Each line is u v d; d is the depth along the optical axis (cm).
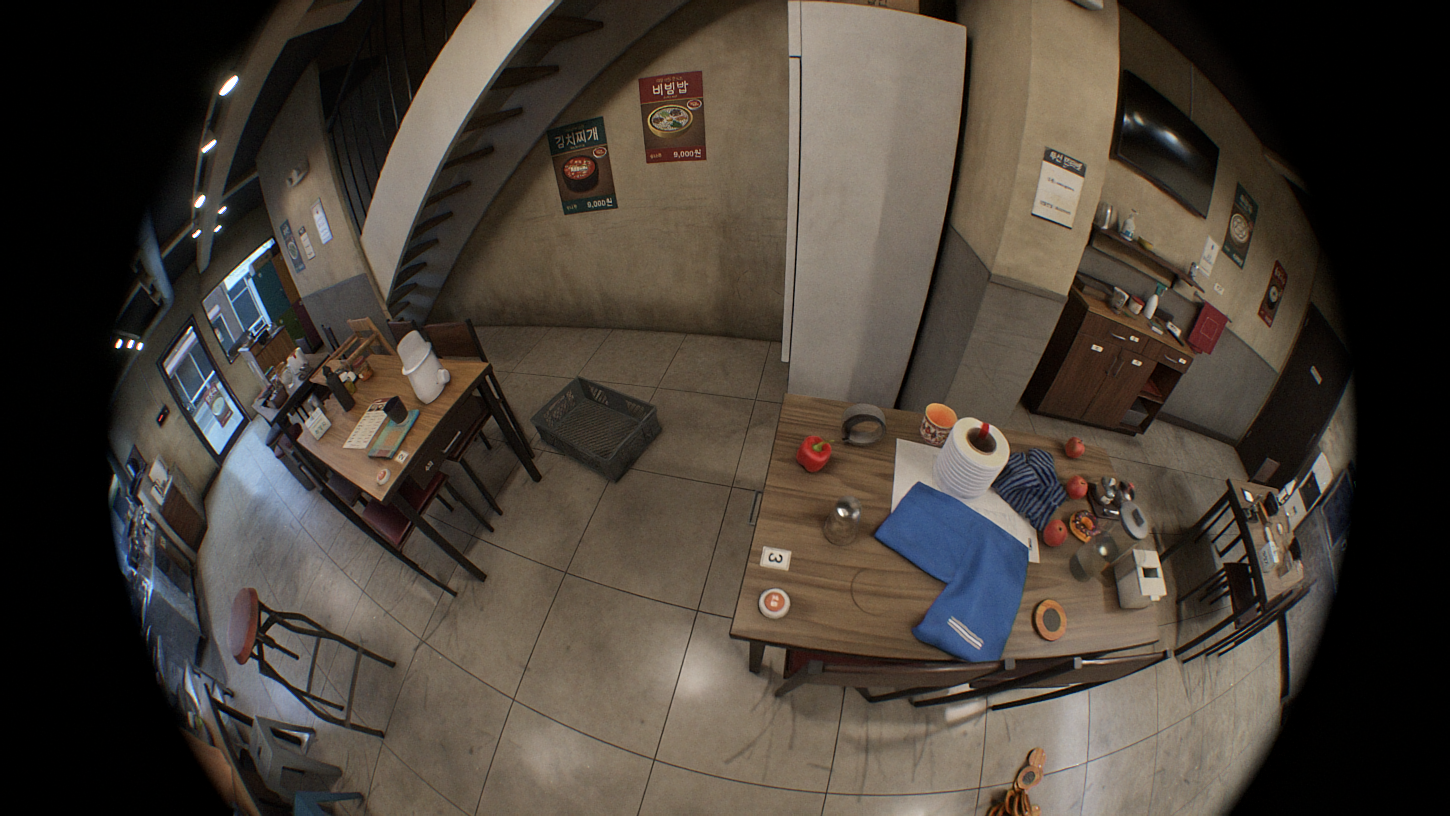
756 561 78.0
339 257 152.5
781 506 87.0
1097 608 58.2
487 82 84.9
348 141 159.6
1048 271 82.1
